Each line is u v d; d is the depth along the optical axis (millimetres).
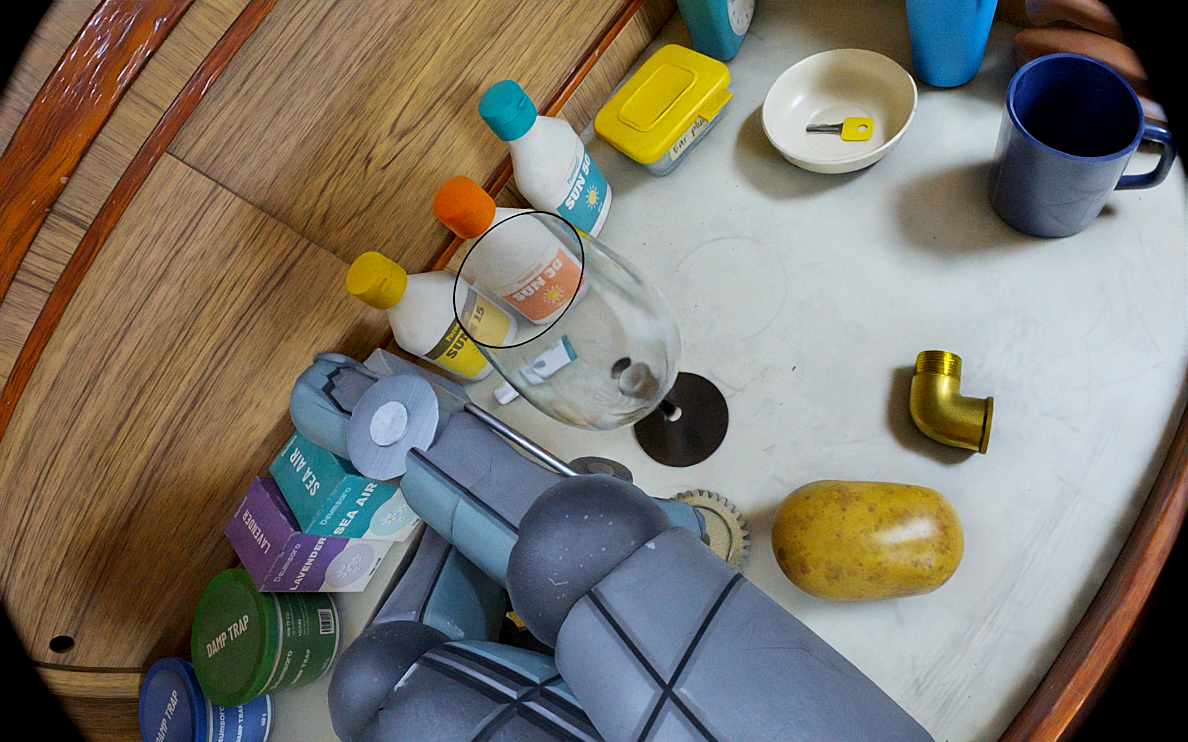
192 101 297
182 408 386
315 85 356
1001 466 295
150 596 434
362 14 353
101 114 259
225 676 389
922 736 55
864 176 392
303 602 434
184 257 340
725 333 399
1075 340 296
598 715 59
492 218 361
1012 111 272
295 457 402
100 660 419
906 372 336
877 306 358
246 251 368
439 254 496
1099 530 260
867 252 372
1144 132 244
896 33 419
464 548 84
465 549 84
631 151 439
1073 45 311
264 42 320
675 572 68
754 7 478
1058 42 317
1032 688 249
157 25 258
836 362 358
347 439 97
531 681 64
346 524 398
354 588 450
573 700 62
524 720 59
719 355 395
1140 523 245
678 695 56
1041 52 321
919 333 340
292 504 387
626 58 524
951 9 315
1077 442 280
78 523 360
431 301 399
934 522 248
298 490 389
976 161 358
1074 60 266
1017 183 297
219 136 329
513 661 68
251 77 325
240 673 383
